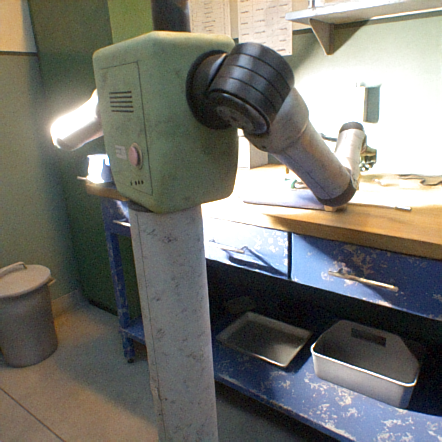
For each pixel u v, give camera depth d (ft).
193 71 1.999
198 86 1.946
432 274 2.912
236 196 4.283
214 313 5.981
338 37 5.000
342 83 5.135
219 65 1.890
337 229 3.242
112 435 4.877
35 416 5.224
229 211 3.877
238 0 5.643
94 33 5.471
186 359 2.736
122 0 5.324
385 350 4.528
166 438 3.005
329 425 4.090
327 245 3.362
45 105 6.739
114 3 5.232
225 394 5.451
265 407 5.197
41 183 6.896
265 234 3.720
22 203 6.679
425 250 2.873
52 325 6.443
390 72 4.763
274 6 5.356
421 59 4.533
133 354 6.159
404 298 3.093
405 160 4.950
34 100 6.575
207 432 3.034
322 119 5.434
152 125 2.021
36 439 4.870
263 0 5.424
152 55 1.885
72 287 7.738
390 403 4.285
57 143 3.752
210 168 2.245
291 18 4.553
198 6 6.064
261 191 3.846
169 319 2.614
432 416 4.142
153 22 2.291
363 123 5.124
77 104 6.164
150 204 2.276
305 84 5.434
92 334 6.968
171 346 2.684
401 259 3.017
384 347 4.526
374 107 4.987
